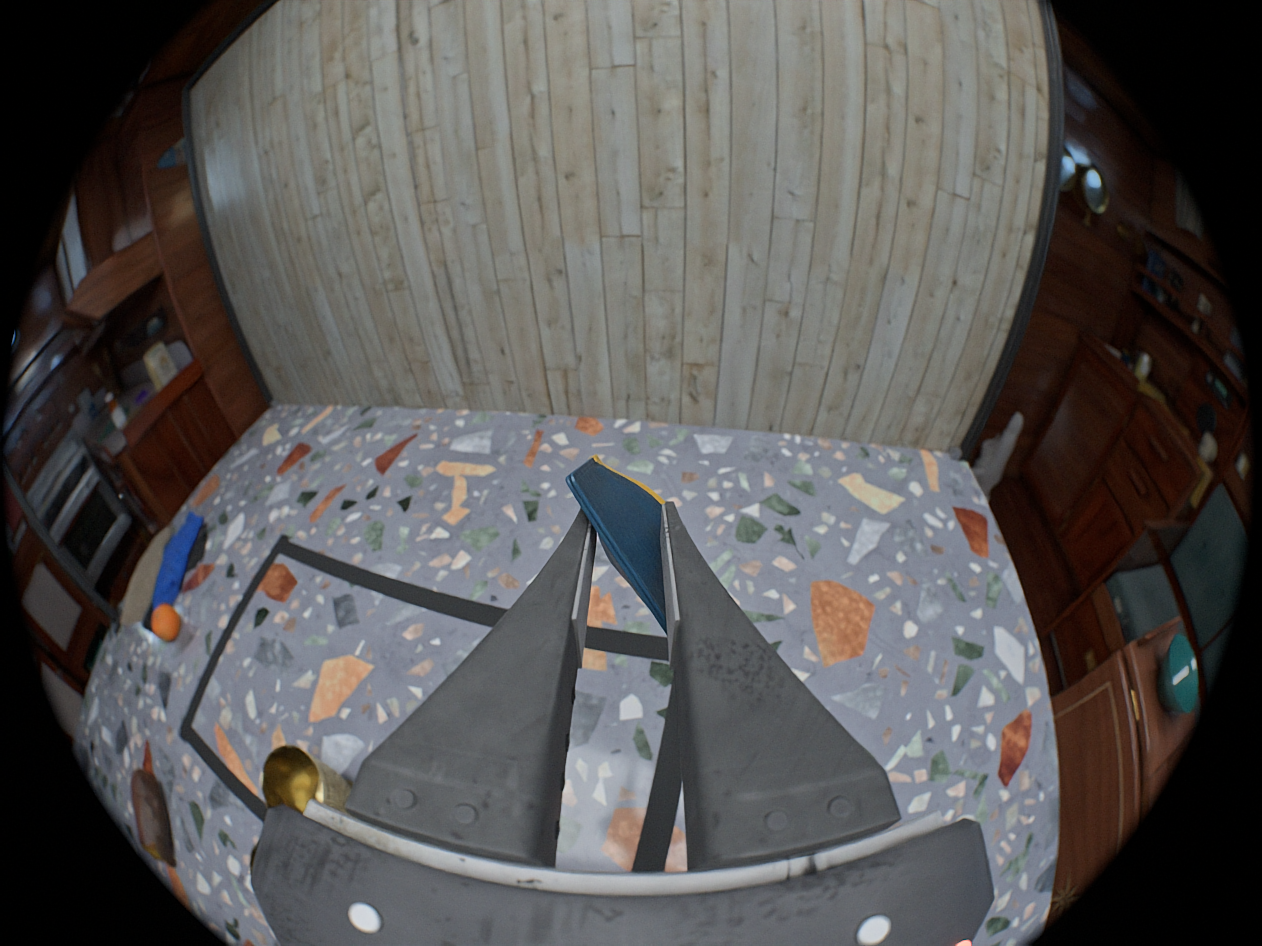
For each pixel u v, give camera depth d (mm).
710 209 435
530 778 59
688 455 610
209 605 395
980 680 307
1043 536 1256
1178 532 448
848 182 369
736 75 311
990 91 206
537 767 62
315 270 559
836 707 327
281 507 556
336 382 740
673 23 275
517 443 648
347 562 477
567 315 570
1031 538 1264
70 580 478
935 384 514
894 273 428
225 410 1001
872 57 246
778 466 584
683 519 521
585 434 657
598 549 492
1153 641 233
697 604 105
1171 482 471
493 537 510
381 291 579
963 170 302
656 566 153
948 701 302
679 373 603
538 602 105
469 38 297
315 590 440
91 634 545
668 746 319
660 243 477
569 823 265
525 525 523
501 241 504
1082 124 392
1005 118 222
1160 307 510
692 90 335
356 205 473
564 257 510
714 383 603
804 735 66
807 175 378
